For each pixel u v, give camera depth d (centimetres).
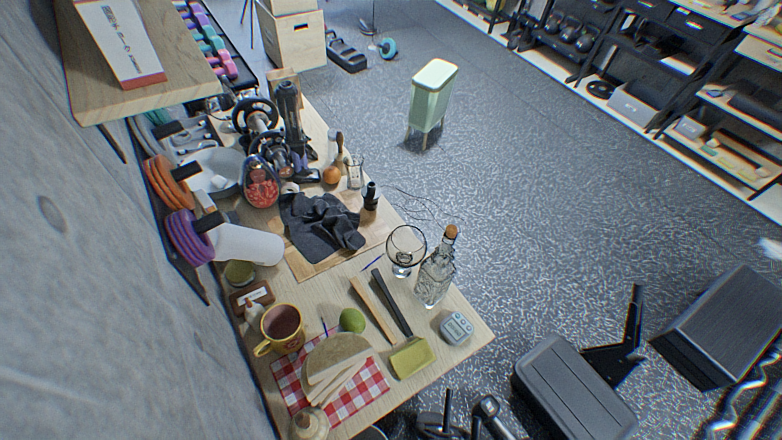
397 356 81.9
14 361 15.4
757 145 254.1
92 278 26.0
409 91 292.4
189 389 35.5
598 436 132.2
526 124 275.5
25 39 35.0
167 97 41.8
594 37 297.7
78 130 38.3
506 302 181.4
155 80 42.0
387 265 98.1
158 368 30.3
